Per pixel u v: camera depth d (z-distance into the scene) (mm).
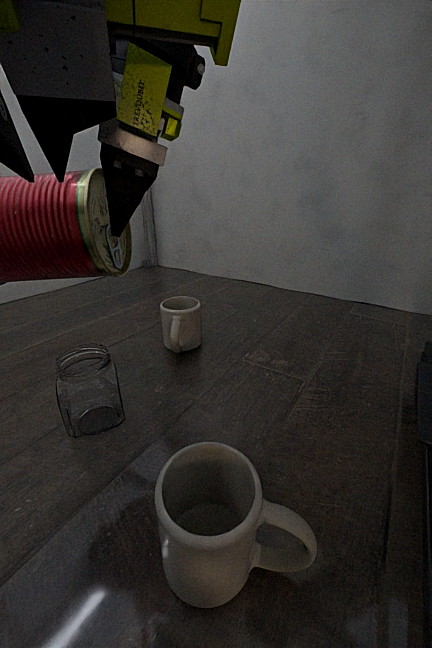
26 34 90
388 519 271
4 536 257
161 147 173
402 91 604
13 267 213
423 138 618
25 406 413
